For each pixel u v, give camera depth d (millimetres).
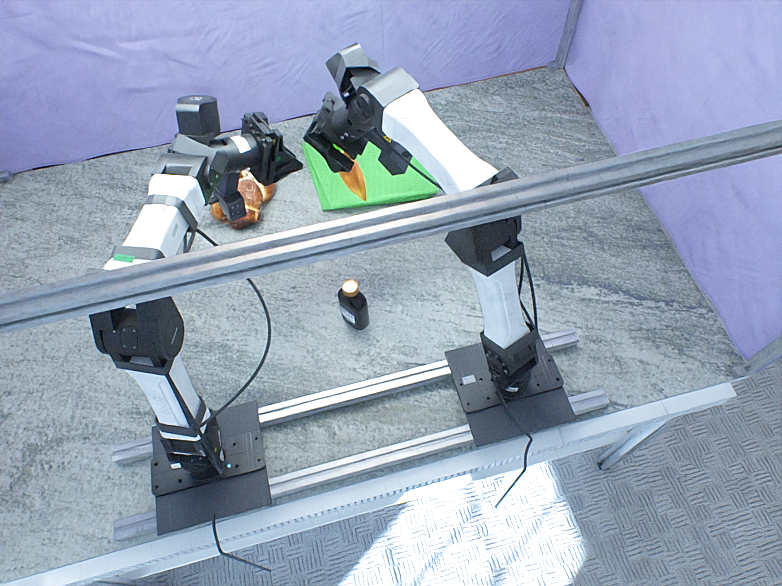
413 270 1270
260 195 1318
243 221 1300
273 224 1341
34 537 1015
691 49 1092
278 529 1586
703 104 1100
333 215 1350
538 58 1564
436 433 1059
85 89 1297
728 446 1902
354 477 1052
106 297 386
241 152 920
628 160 431
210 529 1017
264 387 1142
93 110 1347
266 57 1341
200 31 1248
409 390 1132
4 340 1206
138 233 739
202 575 1744
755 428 1930
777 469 1863
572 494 1836
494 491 1845
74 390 1148
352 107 913
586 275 1254
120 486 1054
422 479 1051
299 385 1143
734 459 1881
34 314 382
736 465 1872
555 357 1161
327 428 1098
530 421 1060
